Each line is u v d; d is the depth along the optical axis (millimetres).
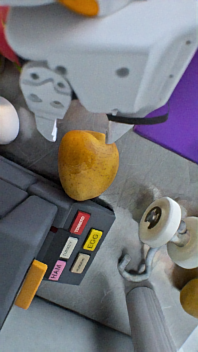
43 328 254
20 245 112
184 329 292
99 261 267
